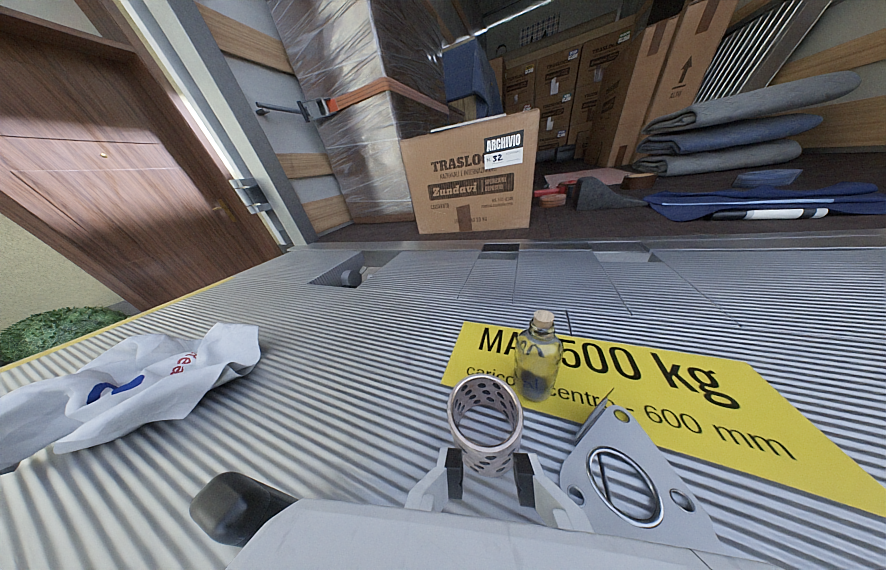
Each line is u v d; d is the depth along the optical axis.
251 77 0.728
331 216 1.032
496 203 0.631
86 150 1.556
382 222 1.052
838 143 0.807
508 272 0.424
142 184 1.758
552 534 0.075
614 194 0.657
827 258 0.316
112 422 0.206
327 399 0.236
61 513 0.187
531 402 0.199
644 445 0.158
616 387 0.200
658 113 1.308
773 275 0.301
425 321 0.329
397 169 0.868
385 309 0.375
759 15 1.081
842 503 0.130
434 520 0.082
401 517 0.084
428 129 1.017
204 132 1.896
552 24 3.128
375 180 0.933
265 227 2.357
